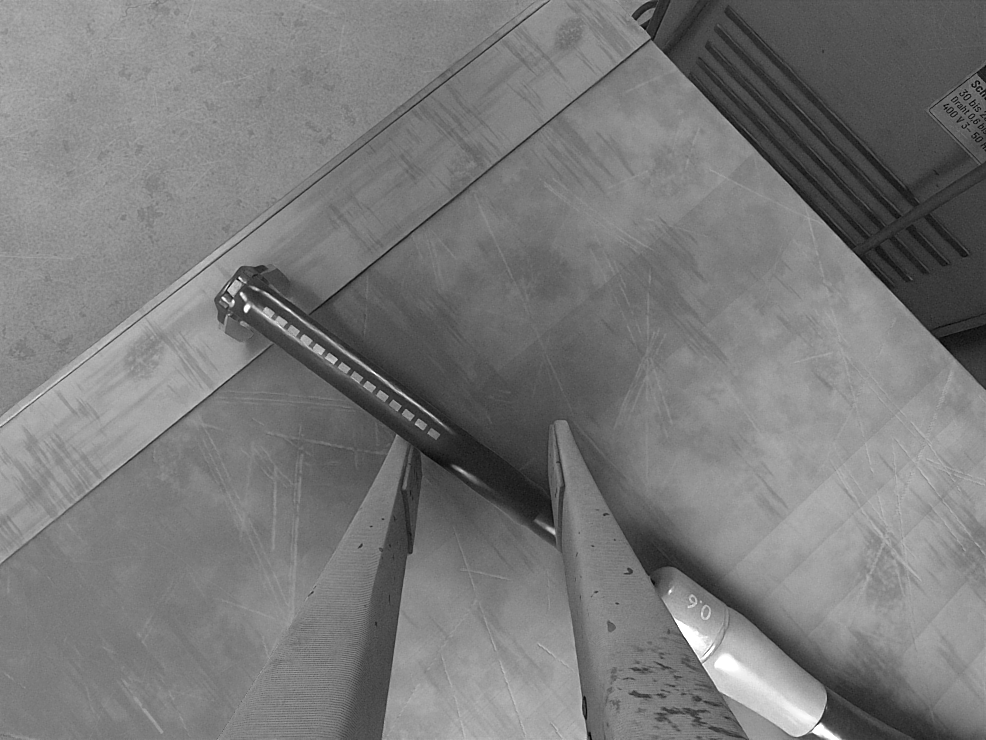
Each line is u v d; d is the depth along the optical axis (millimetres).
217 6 1149
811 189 802
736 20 713
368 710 104
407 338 189
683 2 760
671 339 192
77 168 1098
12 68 1118
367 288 190
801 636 181
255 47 1141
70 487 178
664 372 190
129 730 171
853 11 603
